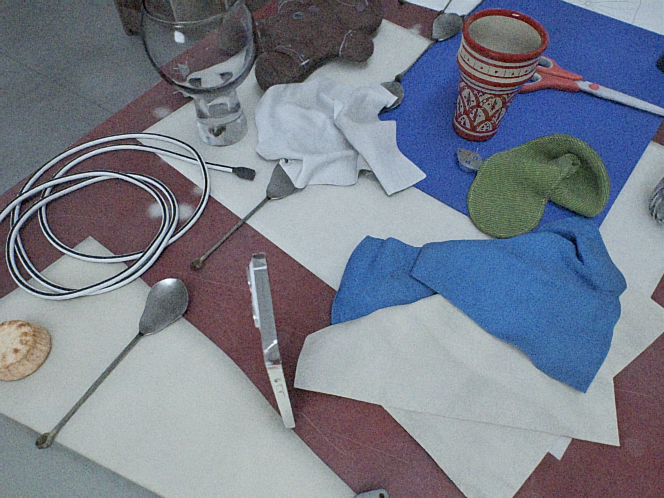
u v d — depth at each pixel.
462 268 0.424
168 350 0.394
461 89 0.486
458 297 0.407
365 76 0.599
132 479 0.340
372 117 0.536
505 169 0.478
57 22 2.099
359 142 0.492
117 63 1.931
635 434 0.357
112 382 0.379
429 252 0.423
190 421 0.362
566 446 0.352
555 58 0.612
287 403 0.298
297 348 0.396
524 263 0.414
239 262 0.444
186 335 0.402
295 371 0.385
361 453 0.350
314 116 0.534
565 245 0.420
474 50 0.434
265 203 0.483
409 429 0.357
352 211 0.477
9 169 1.602
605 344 0.388
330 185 0.497
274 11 0.684
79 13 2.139
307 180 0.483
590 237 0.449
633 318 0.409
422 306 0.398
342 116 0.506
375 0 0.614
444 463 0.342
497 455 0.347
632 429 0.359
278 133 0.513
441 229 0.464
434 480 0.339
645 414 0.365
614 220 0.470
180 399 0.372
